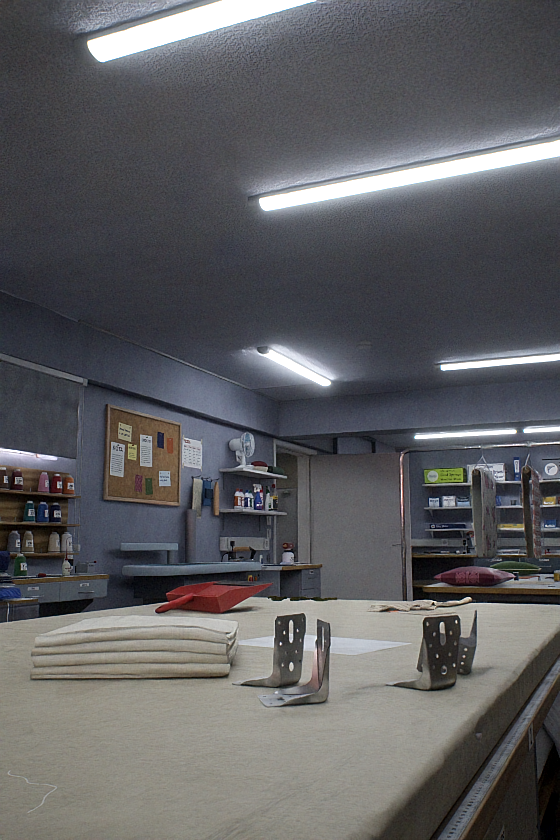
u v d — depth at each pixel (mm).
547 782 2007
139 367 5300
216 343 5294
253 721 863
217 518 6321
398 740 778
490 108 2456
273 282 4072
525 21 2049
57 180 2929
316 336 5127
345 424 7111
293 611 2307
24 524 4172
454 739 792
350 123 2541
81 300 4358
